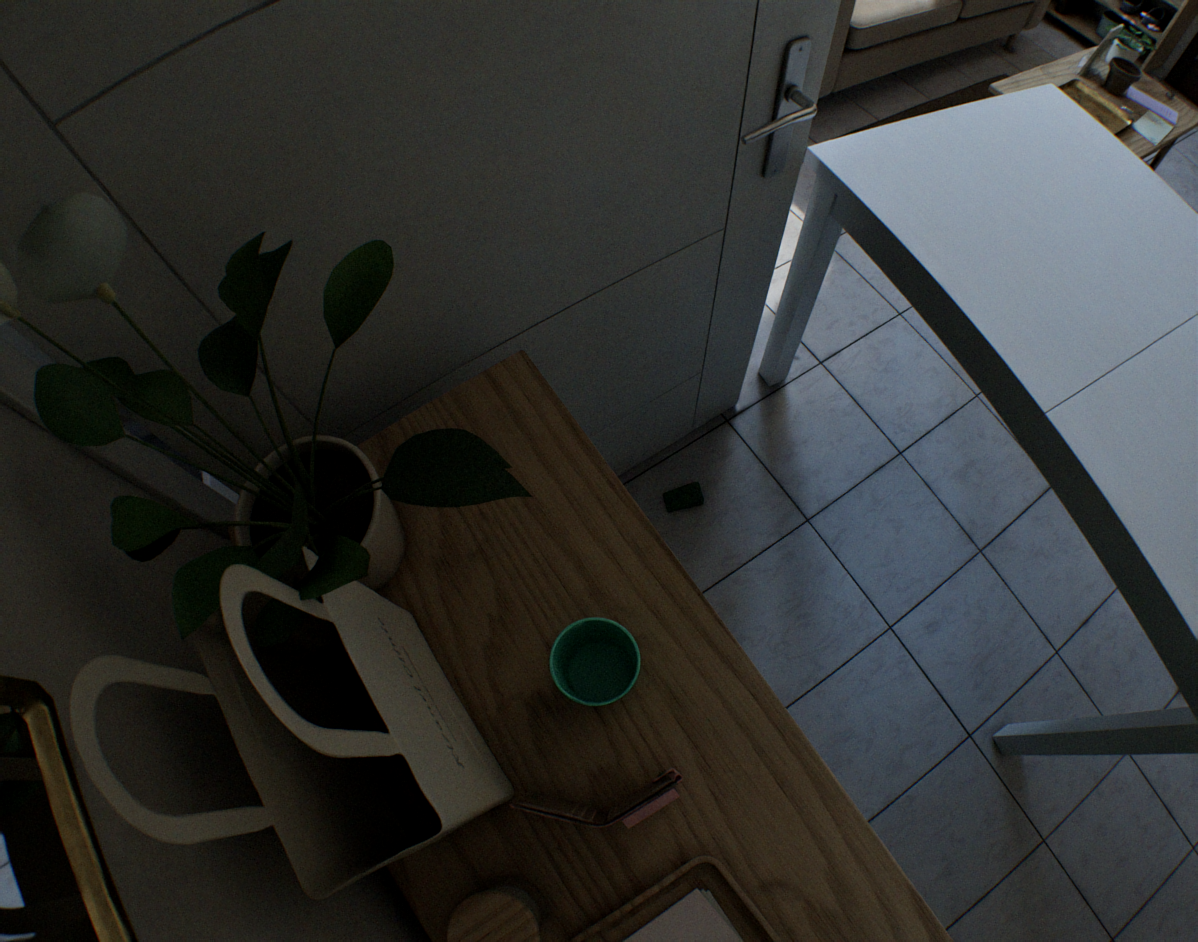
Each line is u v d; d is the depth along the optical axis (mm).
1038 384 824
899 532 1532
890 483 1581
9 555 344
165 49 349
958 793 1289
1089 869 1188
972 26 2004
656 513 1581
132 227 443
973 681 1383
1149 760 1268
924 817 1276
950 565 1493
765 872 544
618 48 579
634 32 571
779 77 733
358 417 847
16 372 427
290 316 636
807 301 1364
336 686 607
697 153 785
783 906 530
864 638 1441
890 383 1689
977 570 1484
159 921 291
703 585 1509
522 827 571
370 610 510
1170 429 788
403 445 460
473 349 877
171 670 347
